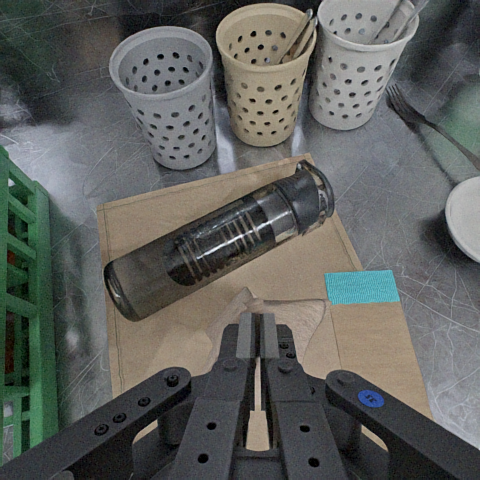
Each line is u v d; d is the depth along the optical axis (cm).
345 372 10.7
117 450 8.8
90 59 42.2
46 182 46.8
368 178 45.1
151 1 38.3
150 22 40.3
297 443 7.7
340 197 44.0
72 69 42.7
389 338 35.8
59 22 37.7
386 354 35.1
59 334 37.6
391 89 52.1
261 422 33.0
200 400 9.1
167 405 9.9
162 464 10.1
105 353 36.5
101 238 42.5
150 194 45.2
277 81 37.7
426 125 48.7
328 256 40.4
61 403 34.5
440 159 46.0
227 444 7.7
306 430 8.3
